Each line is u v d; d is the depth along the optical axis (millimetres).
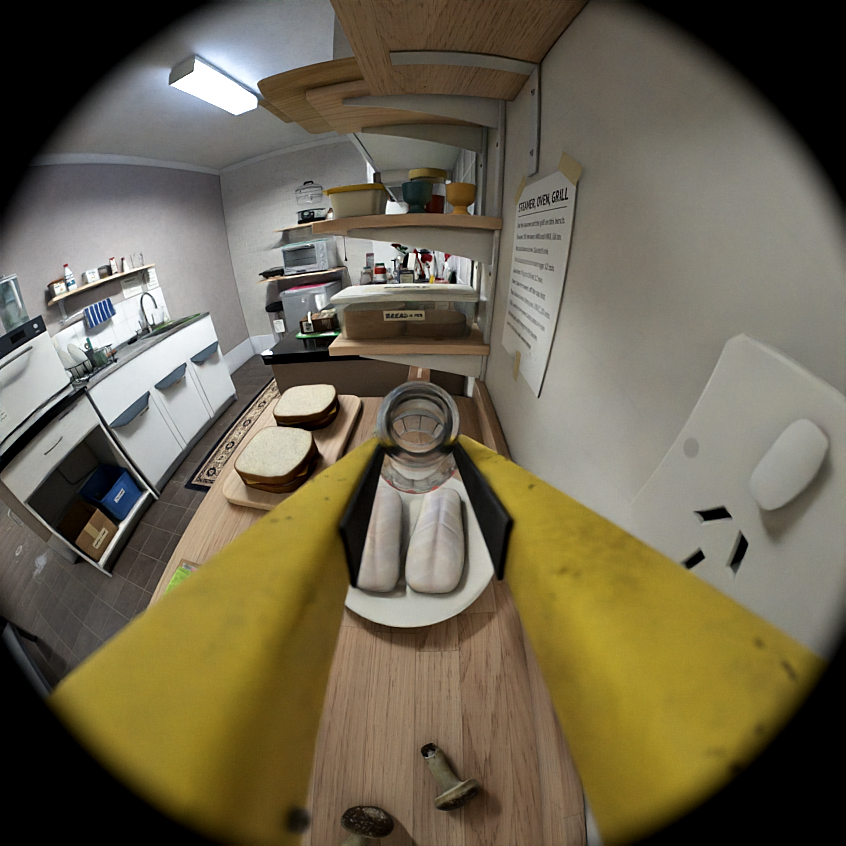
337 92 184
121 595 671
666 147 52
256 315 2776
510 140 224
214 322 2251
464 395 751
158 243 1288
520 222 245
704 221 52
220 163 1471
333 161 1793
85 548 622
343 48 209
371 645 190
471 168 443
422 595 224
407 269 861
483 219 310
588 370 160
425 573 230
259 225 2122
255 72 502
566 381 192
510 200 270
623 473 123
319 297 2221
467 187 297
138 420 1078
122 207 817
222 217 1960
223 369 1923
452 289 443
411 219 312
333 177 1900
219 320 2327
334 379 741
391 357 470
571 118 105
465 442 86
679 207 62
